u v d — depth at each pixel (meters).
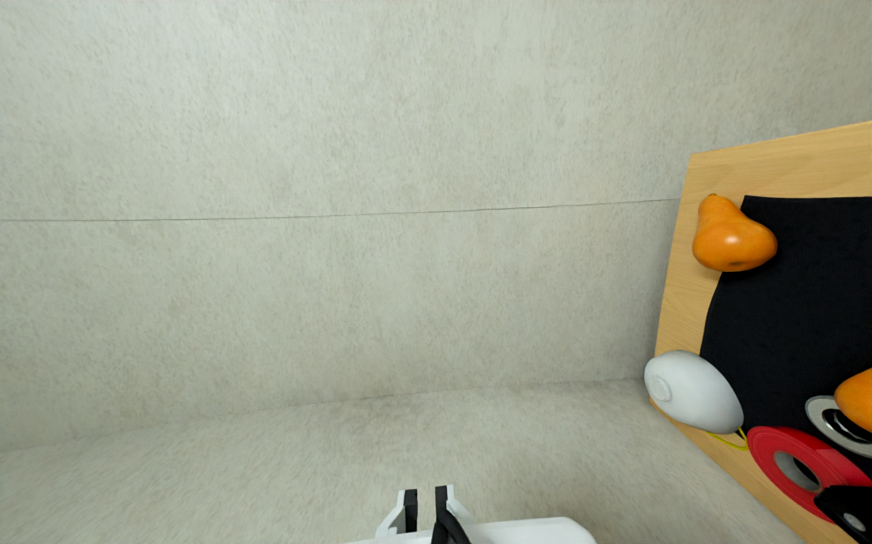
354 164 0.514
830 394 0.352
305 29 0.463
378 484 0.452
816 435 0.367
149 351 0.572
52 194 0.499
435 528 0.188
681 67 0.516
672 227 0.587
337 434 0.545
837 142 0.336
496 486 0.442
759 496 0.432
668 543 0.385
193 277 0.544
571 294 0.608
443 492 0.228
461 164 0.526
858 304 0.327
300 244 0.542
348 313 0.583
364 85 0.485
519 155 0.530
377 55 0.477
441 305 0.593
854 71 0.541
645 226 0.582
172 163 0.496
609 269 0.600
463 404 0.601
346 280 0.565
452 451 0.498
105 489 0.497
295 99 0.484
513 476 0.455
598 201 0.563
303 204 0.524
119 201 0.506
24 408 0.582
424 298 0.587
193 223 0.521
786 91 0.540
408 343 0.609
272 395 0.615
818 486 0.371
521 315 0.612
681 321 0.505
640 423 0.550
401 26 0.470
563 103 0.514
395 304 0.585
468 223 0.555
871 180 0.317
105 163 0.492
